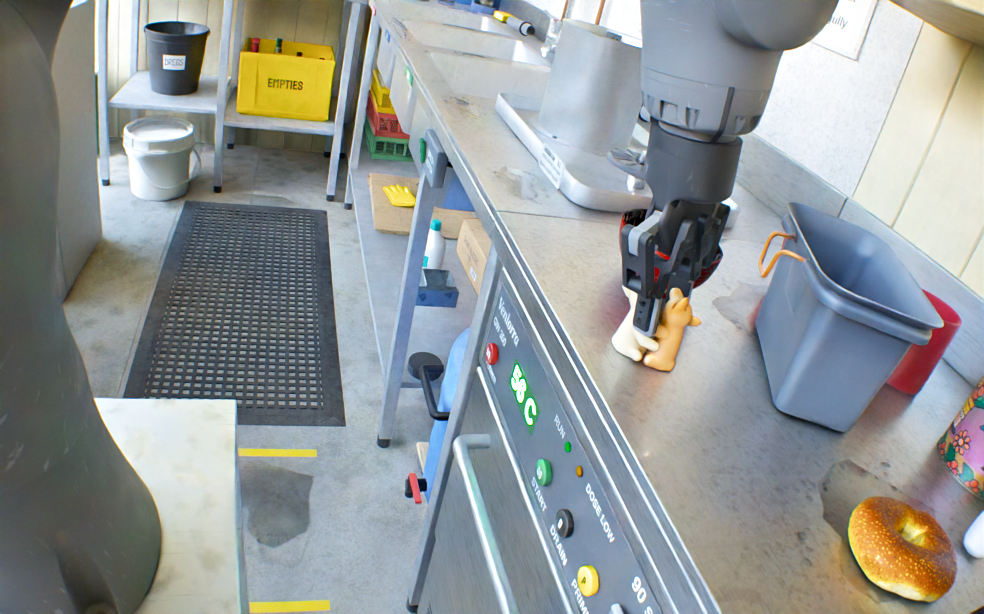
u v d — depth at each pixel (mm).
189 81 2444
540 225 763
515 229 736
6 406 288
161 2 2546
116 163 2582
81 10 1550
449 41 1958
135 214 2262
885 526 396
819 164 993
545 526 603
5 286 251
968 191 725
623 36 1117
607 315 619
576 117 1044
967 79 718
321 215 2602
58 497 353
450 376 1229
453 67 1557
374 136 2708
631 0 1596
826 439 527
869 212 884
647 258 471
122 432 570
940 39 755
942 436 560
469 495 685
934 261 767
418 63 1373
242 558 745
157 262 2039
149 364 1621
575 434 553
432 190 1261
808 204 1003
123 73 2661
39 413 317
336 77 2943
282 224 2459
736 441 496
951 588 393
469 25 2384
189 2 2589
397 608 1236
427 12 2312
